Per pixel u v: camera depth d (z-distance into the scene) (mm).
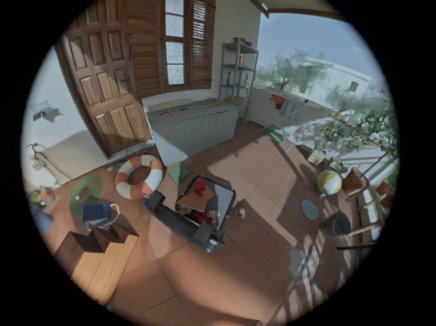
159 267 433
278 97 1356
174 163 1277
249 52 1319
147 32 571
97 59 519
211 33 953
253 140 1812
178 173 1155
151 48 715
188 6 600
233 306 248
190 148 1311
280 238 606
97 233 326
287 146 1738
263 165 1318
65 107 470
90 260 173
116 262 313
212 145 1567
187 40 934
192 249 575
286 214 773
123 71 791
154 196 377
